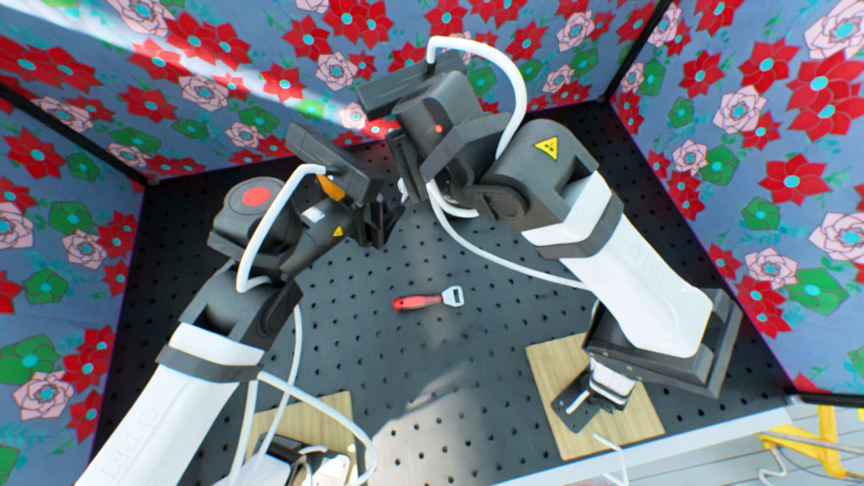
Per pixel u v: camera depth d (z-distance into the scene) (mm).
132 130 746
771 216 630
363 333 714
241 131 816
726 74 656
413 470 605
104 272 729
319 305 743
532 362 669
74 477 594
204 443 631
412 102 241
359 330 717
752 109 623
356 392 664
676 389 655
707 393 262
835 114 514
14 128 617
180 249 812
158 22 565
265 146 879
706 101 706
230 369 266
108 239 755
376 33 665
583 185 237
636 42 833
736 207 690
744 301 717
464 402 652
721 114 681
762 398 646
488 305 736
